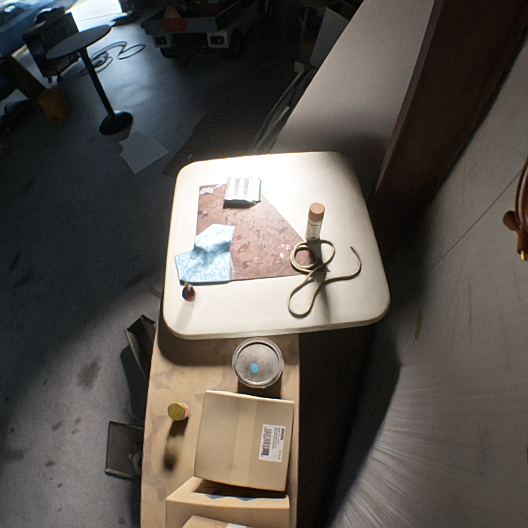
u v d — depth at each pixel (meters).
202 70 3.512
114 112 2.966
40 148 2.964
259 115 2.920
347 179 1.412
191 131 2.853
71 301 2.003
